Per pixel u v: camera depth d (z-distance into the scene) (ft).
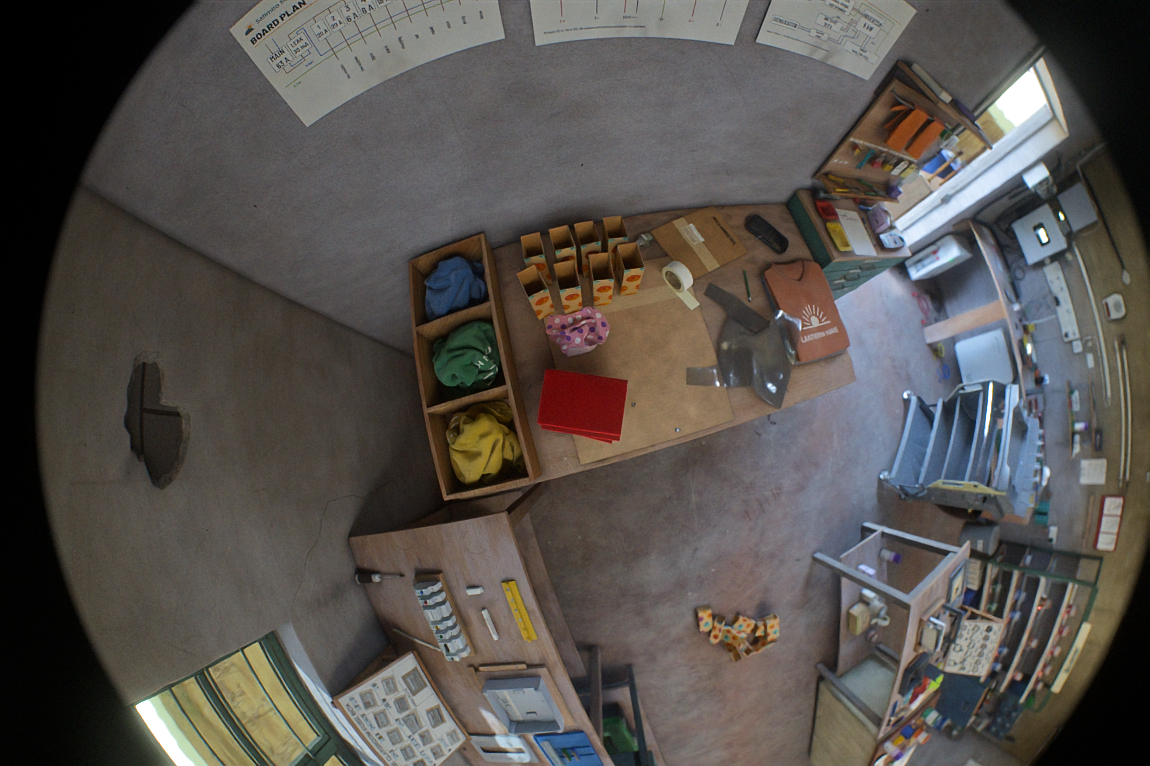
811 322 2.927
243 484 1.391
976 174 2.142
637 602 5.134
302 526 1.927
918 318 5.984
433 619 2.180
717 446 5.484
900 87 1.003
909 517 5.363
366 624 2.180
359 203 1.727
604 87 1.479
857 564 4.605
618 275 2.788
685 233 3.085
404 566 2.471
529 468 2.427
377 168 1.513
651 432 2.852
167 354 0.754
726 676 4.921
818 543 5.296
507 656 2.394
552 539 5.243
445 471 2.498
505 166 2.017
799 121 1.814
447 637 2.184
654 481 5.397
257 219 1.208
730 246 3.089
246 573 1.121
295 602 1.479
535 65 1.198
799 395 2.939
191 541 0.725
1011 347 3.754
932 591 2.412
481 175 2.025
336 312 2.932
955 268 5.186
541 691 2.157
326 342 2.871
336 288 2.539
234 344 1.485
